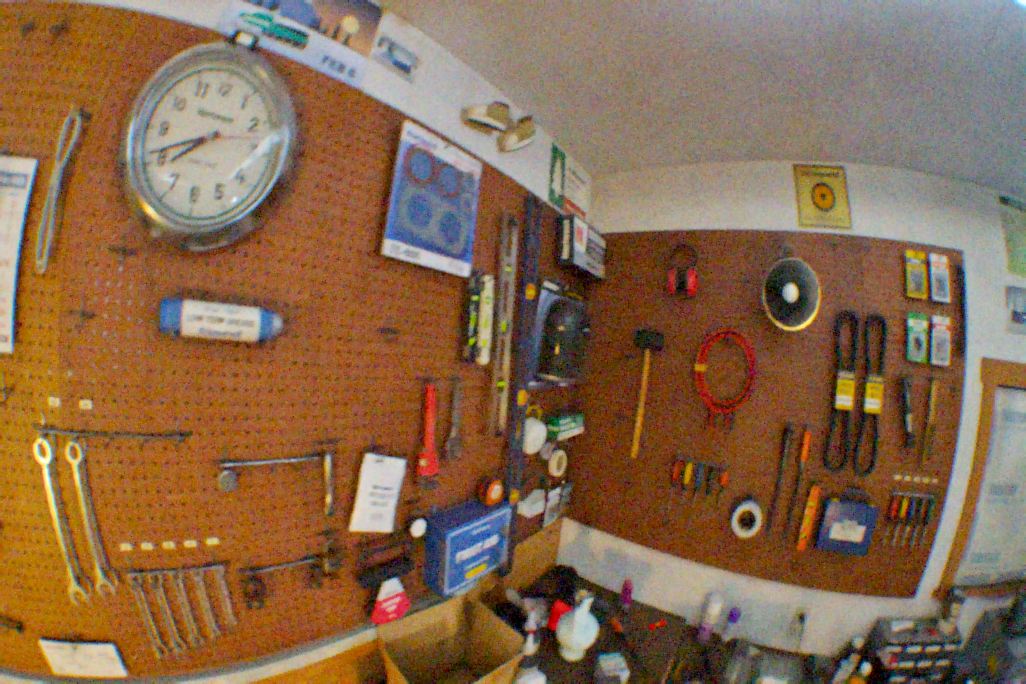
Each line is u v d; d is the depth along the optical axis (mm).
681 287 1288
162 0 259
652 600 1256
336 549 675
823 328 904
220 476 480
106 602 239
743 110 850
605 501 1440
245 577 514
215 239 445
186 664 352
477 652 873
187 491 436
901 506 588
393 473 791
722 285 1176
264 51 466
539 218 1181
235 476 505
